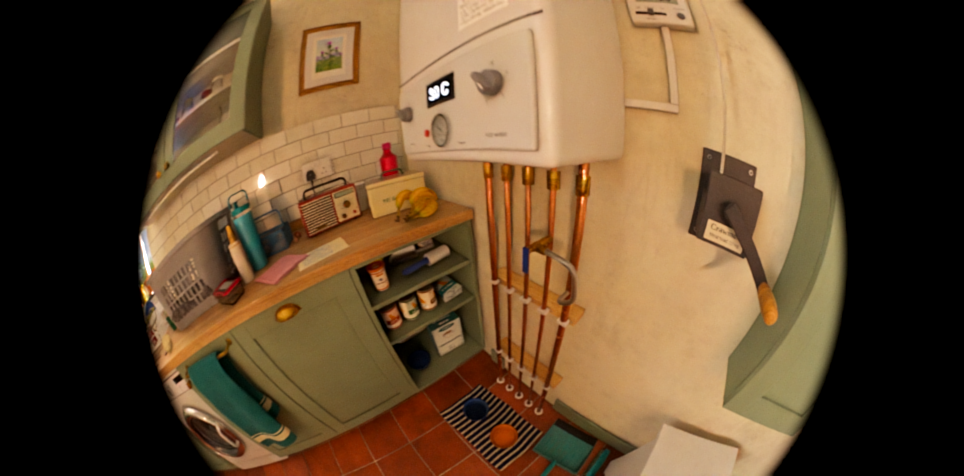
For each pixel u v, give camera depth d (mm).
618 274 483
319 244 622
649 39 197
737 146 176
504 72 189
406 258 903
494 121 232
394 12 620
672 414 424
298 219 798
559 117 194
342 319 597
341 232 697
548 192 554
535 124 199
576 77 188
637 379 517
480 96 229
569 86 186
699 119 217
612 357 574
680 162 285
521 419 895
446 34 223
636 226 408
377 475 577
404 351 1159
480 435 829
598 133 259
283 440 344
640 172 358
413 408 949
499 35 174
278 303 420
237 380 274
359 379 698
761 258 191
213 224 282
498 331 882
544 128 201
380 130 943
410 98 348
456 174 830
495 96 214
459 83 243
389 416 889
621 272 475
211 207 386
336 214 742
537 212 609
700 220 234
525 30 144
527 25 146
